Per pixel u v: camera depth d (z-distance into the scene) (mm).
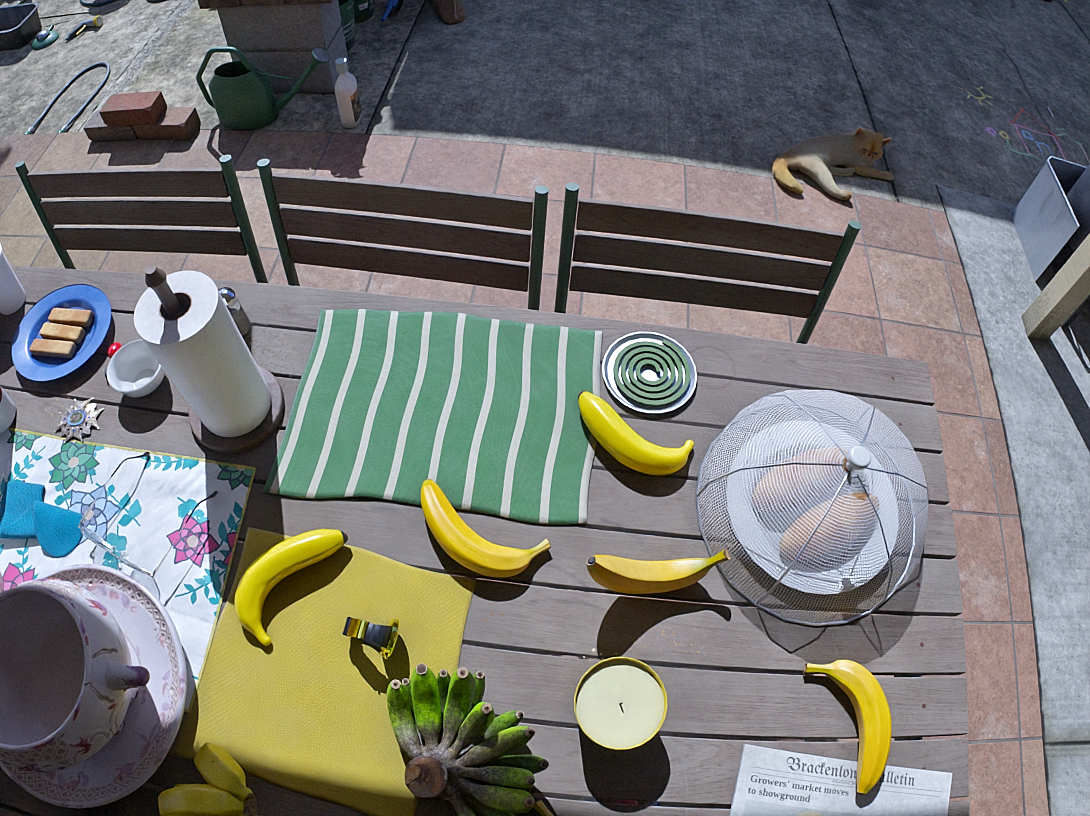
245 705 757
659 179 2259
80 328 997
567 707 772
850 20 2931
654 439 949
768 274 1176
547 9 2799
